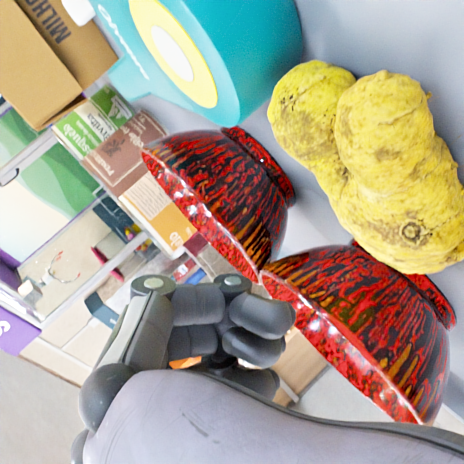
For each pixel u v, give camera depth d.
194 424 0.071
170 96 0.237
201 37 0.151
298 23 0.164
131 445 0.074
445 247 0.153
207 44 0.152
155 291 0.118
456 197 0.148
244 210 0.263
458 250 0.162
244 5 0.150
